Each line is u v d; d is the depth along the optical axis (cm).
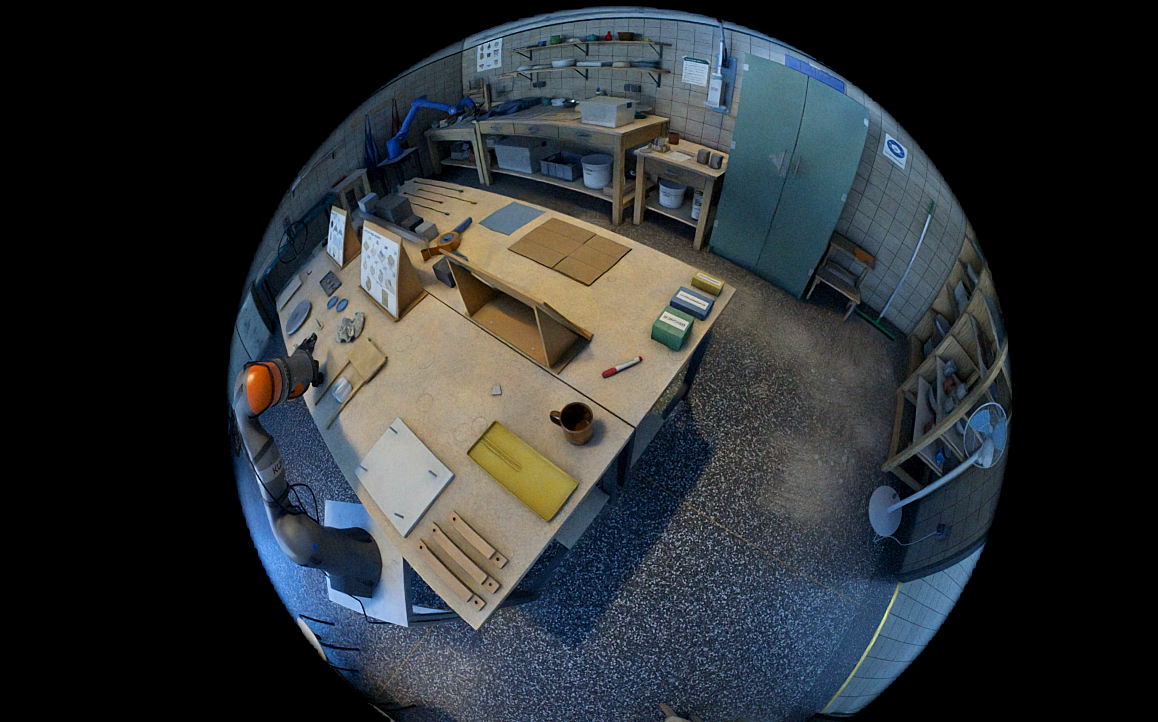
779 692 114.1
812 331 224.3
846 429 187.7
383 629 122.3
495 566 78.4
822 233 182.6
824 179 152.0
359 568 77.3
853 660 115.9
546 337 94.3
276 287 215.7
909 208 150.5
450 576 73.6
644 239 264.0
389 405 98.9
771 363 208.8
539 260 130.2
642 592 145.9
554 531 83.7
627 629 136.9
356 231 156.1
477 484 88.6
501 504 86.4
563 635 134.4
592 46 176.1
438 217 152.2
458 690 111.9
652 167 220.3
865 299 242.9
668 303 121.0
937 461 140.8
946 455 132.7
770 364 208.4
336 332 111.8
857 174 165.9
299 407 183.1
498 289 122.1
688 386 178.9
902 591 133.3
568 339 105.6
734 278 245.5
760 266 235.6
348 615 120.4
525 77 234.9
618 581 148.2
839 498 166.9
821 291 246.7
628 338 112.9
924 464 174.8
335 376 102.5
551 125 215.7
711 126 211.0
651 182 279.4
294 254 222.1
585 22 139.9
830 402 196.6
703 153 197.3
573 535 139.5
